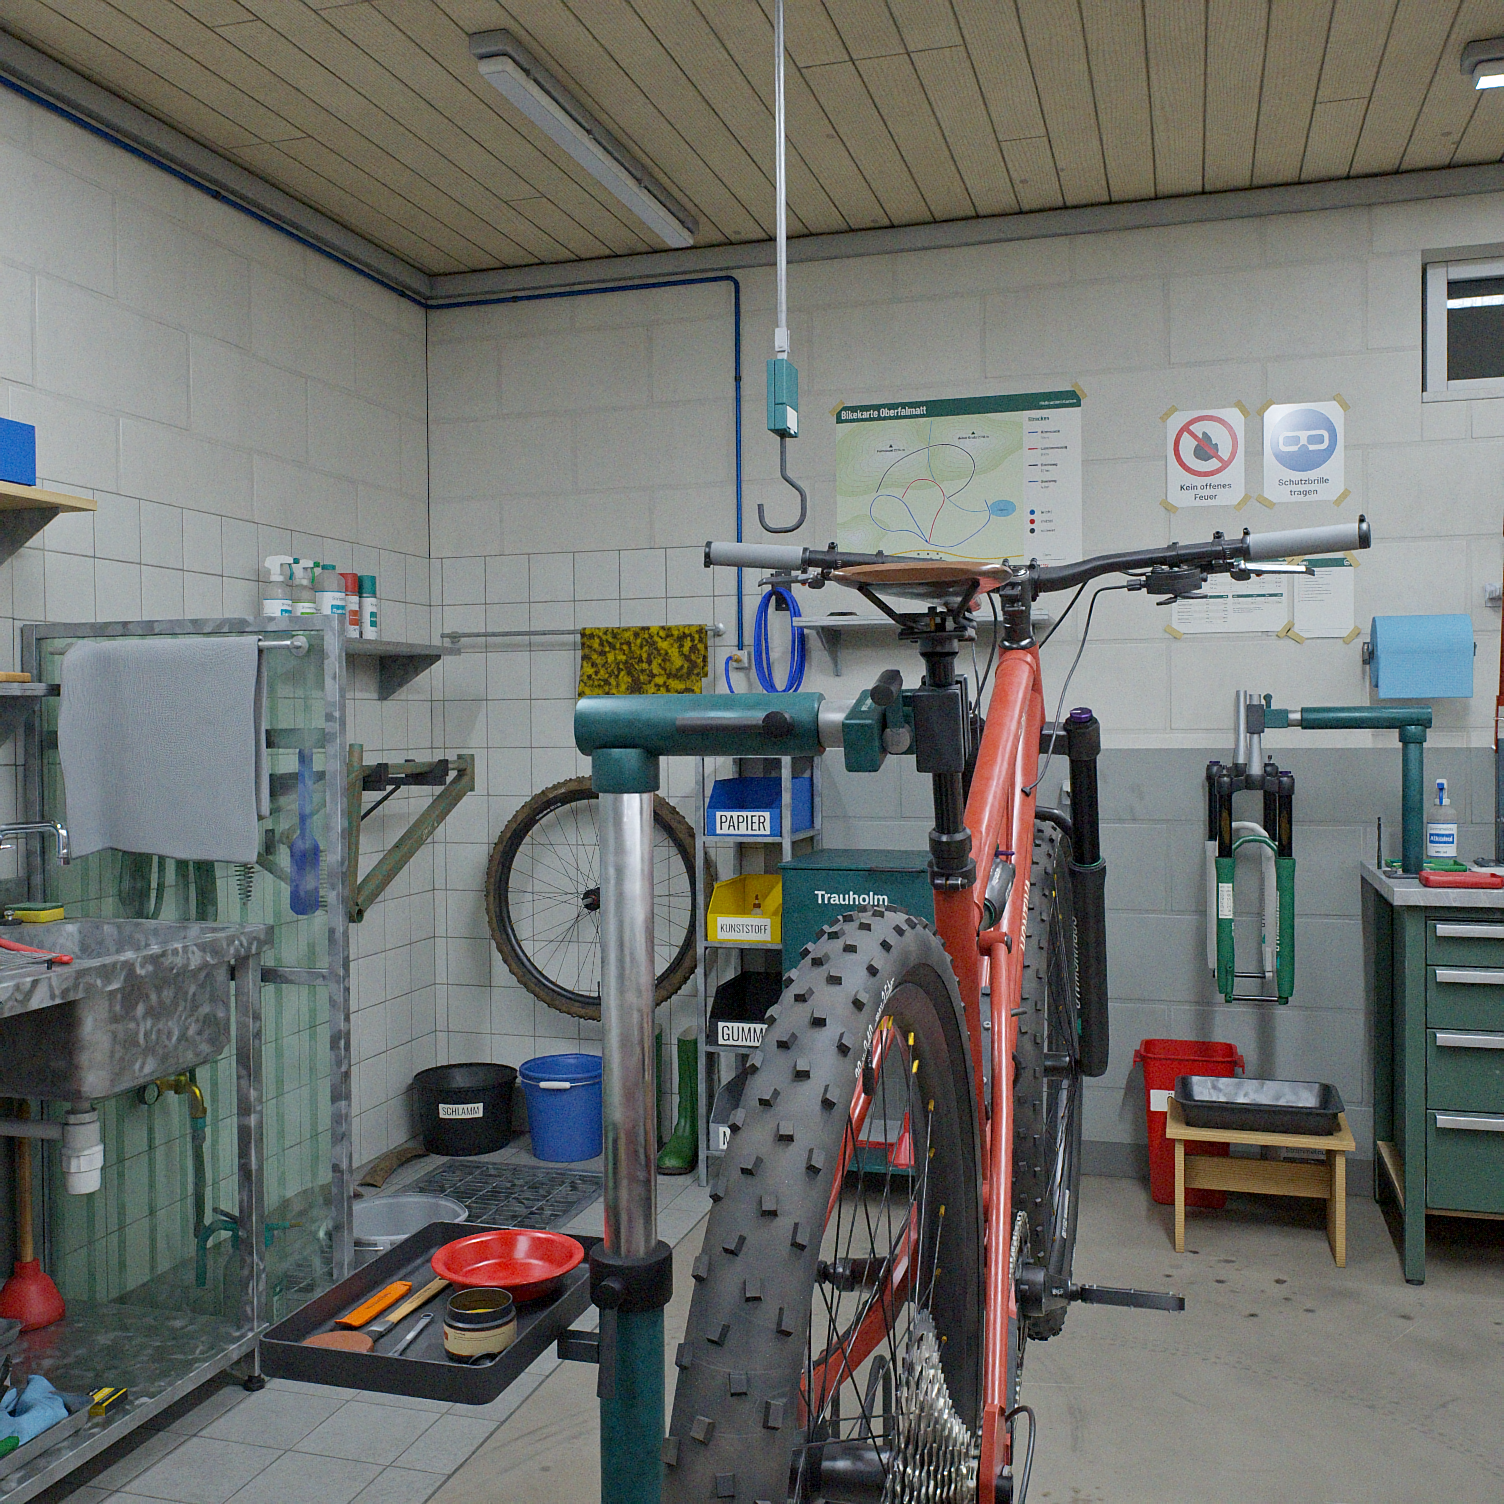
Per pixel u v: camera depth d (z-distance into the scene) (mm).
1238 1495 2452
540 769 4632
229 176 3686
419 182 3879
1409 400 3892
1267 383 3992
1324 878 3976
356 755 3744
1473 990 3297
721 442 4439
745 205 4075
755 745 1291
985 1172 1384
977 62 3200
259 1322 2874
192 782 2881
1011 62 3202
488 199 4010
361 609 4171
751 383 4409
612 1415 1335
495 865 4504
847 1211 3885
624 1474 1332
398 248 4417
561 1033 4630
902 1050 1152
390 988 4489
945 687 1238
